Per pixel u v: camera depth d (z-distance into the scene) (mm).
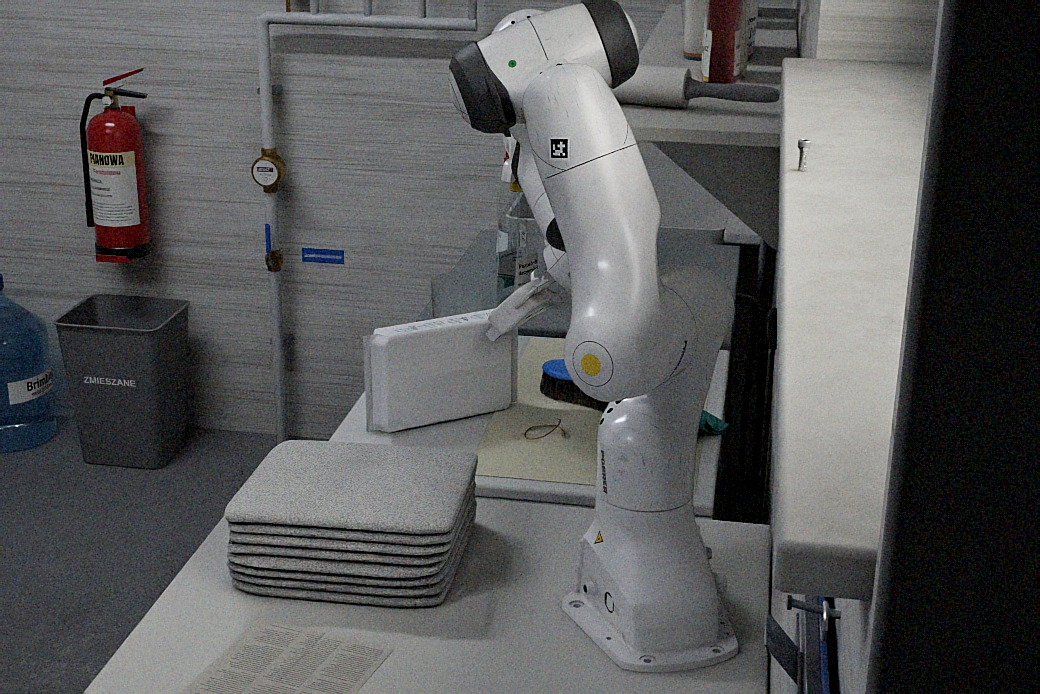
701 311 1557
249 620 1635
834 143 1135
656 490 1583
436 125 3795
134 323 4053
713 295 1585
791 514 537
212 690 1504
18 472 3934
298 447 1836
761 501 2056
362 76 3784
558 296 2120
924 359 87
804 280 804
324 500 1693
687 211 3693
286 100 3842
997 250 84
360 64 3774
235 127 3892
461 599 1685
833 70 1453
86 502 3771
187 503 3773
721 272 2885
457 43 3711
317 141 3866
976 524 90
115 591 3349
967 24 80
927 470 89
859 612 561
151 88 3895
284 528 1660
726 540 1829
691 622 1563
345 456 1809
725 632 1607
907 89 1359
